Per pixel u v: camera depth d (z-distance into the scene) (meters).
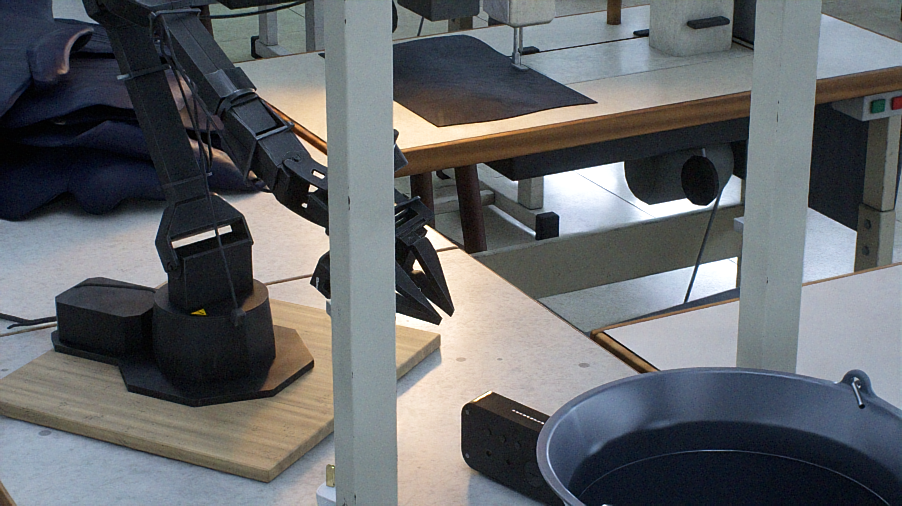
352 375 1.579
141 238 2.587
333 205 1.552
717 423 1.666
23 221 2.645
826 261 4.512
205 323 2.107
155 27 2.076
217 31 6.327
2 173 2.685
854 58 3.352
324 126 3.018
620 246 3.719
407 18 6.468
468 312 2.361
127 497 1.943
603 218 4.769
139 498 1.941
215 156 2.719
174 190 2.129
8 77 2.697
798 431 1.650
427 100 3.104
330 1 1.489
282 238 2.586
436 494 1.947
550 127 3.017
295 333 2.244
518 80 3.230
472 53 3.376
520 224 4.733
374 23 1.484
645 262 3.760
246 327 2.124
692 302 3.150
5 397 2.114
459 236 4.661
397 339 2.250
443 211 4.725
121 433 2.037
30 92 2.726
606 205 4.851
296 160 1.969
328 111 1.528
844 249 4.580
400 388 2.169
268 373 2.146
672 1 3.338
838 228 4.705
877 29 6.334
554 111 3.085
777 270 1.750
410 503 1.931
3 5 2.966
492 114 3.054
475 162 2.972
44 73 2.698
